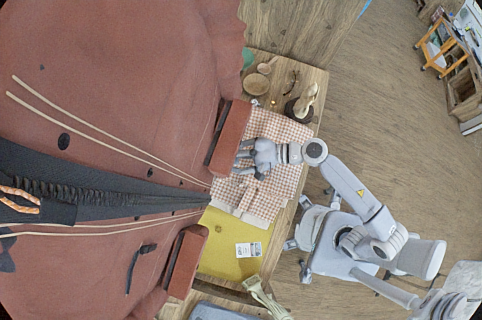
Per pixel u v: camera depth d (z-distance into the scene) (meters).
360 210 0.508
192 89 0.244
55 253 0.091
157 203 0.198
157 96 0.171
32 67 0.053
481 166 1.627
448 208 1.537
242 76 0.876
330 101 1.720
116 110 0.129
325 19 0.622
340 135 1.666
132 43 0.116
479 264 0.401
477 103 1.174
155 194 0.193
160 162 0.223
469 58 1.113
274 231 0.765
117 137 0.138
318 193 1.581
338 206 1.307
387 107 1.725
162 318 0.616
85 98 0.100
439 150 1.657
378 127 1.685
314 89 0.634
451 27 1.057
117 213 0.131
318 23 0.655
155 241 0.274
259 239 0.757
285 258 1.490
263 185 0.766
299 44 0.809
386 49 1.867
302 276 1.249
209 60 0.293
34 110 0.063
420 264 0.465
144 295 0.318
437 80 1.833
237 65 0.387
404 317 1.303
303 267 1.357
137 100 0.146
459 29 0.946
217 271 0.732
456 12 1.172
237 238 0.758
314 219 1.272
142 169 0.186
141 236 0.220
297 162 0.604
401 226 0.480
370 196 0.505
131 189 0.144
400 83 1.785
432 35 1.930
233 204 0.763
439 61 1.558
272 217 0.763
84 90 0.097
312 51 0.822
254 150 0.616
